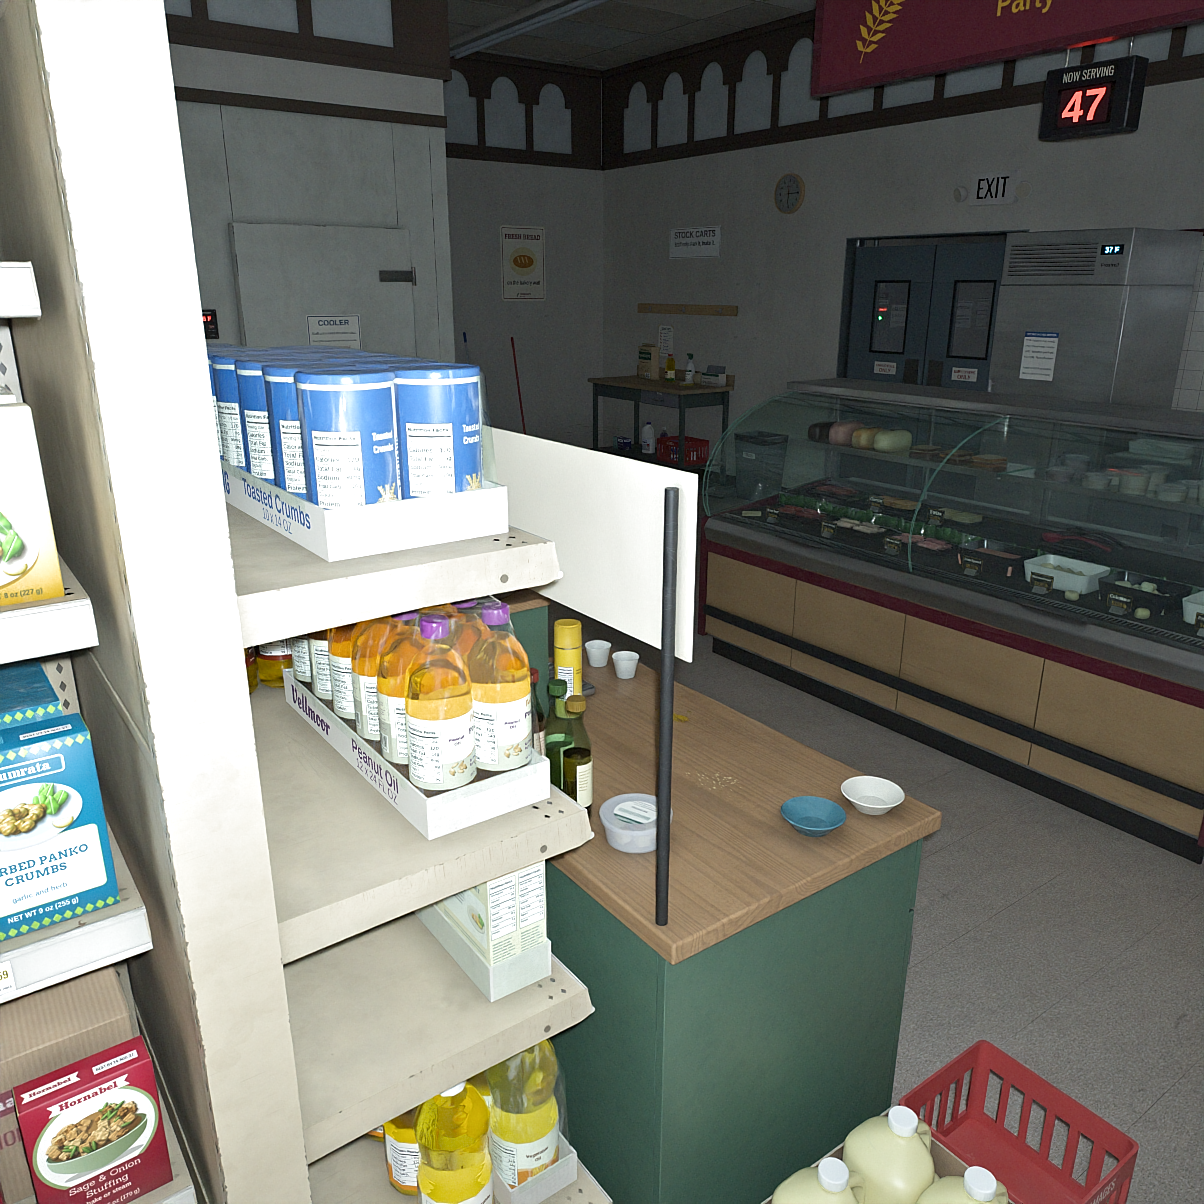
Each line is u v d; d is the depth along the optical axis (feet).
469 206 28.774
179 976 3.194
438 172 17.813
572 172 30.502
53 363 2.958
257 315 16.316
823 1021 5.321
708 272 28.103
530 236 30.200
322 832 3.531
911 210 22.344
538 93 29.084
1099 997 8.178
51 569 2.804
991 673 11.453
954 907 9.359
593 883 4.760
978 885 9.703
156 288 2.332
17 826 2.903
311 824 3.584
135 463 2.403
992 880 9.785
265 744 4.207
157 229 2.301
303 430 3.050
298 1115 3.200
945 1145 5.292
